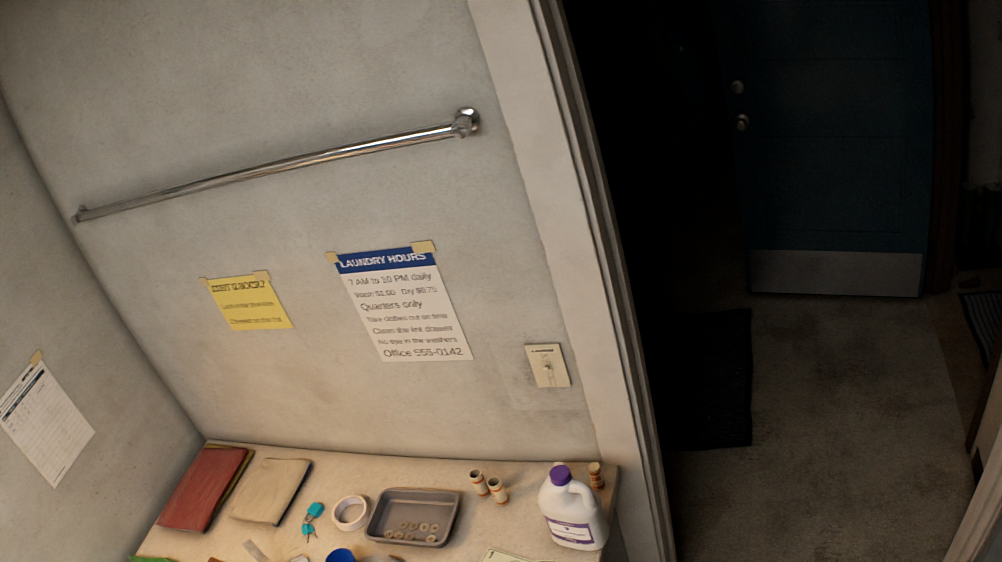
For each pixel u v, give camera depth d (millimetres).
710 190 3950
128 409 1646
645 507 1483
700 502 2235
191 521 1571
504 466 1504
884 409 2243
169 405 1797
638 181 4299
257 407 1698
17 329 1320
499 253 1163
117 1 1035
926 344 2405
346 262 1274
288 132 1125
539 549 1286
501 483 1382
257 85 1080
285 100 1085
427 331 1327
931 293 2618
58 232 1463
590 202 1050
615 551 1662
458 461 1558
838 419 2299
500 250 1158
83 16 1074
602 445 1381
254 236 1305
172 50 1077
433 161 1084
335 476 1626
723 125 4638
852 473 2079
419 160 1090
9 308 1302
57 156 1341
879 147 2319
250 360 1573
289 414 1668
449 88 995
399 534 1410
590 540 1218
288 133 1126
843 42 2143
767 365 2666
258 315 1452
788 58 2296
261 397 1660
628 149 4733
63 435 1417
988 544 1212
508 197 1088
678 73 4733
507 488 1447
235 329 1511
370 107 1052
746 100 2492
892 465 2029
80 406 1487
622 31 5097
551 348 1258
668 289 3299
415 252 1210
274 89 1077
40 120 1285
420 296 1274
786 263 2864
